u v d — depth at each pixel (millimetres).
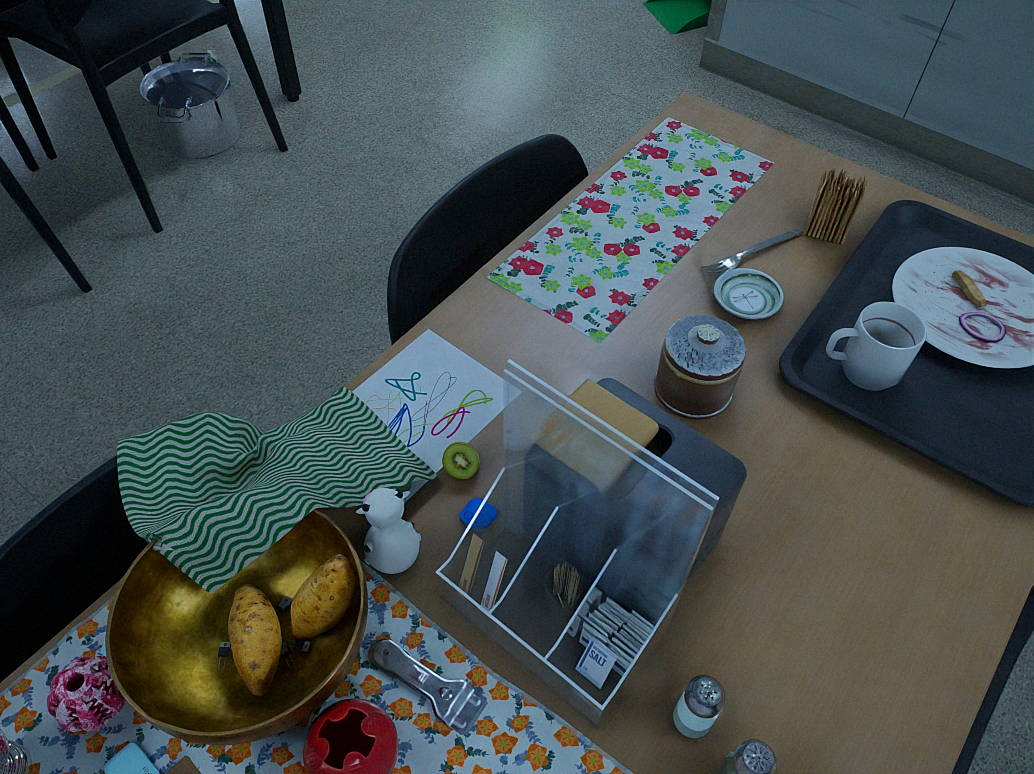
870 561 965
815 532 987
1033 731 1564
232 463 1003
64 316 2157
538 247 1275
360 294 2220
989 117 2408
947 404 1101
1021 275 1222
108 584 1023
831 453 1055
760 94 2806
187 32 2189
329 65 2874
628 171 1389
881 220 1291
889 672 887
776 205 1343
